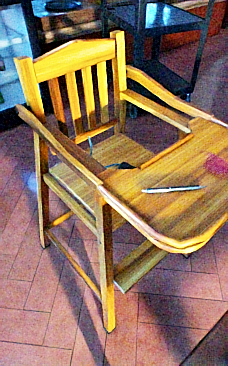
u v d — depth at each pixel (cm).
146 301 113.5
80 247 132.1
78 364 97.5
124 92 89.5
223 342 37.1
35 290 116.9
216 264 125.7
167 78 226.1
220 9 347.3
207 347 36.7
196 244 46.2
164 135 200.1
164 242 46.4
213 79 269.0
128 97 87.7
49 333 104.8
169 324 107.1
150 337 103.8
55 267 124.6
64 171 89.9
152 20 182.0
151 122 212.7
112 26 254.0
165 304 112.7
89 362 97.9
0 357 99.0
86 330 105.5
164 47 320.7
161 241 46.6
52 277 121.1
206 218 50.2
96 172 61.5
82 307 111.8
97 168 62.4
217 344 37.0
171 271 123.2
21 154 184.1
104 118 94.4
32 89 69.2
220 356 36.0
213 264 125.7
